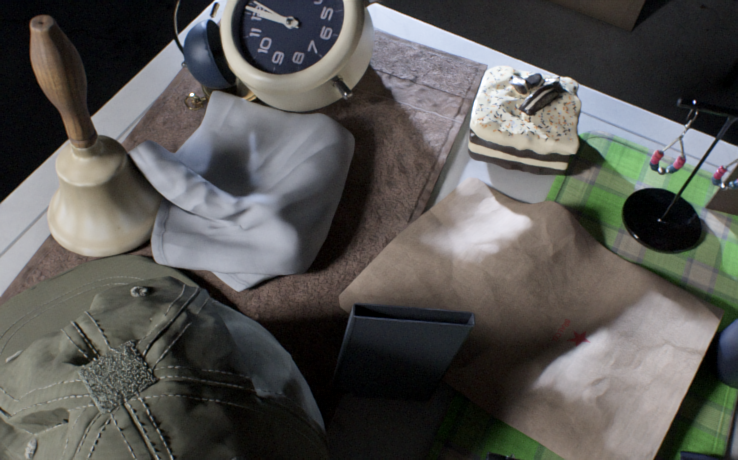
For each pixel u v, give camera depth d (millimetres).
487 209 527
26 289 465
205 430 305
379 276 486
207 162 525
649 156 570
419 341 375
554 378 450
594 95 609
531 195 544
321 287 483
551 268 494
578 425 430
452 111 582
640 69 1724
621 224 530
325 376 448
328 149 519
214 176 515
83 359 322
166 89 576
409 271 487
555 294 490
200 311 343
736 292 503
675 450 437
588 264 505
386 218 518
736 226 536
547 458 429
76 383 303
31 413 306
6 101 1542
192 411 304
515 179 552
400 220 518
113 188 462
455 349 383
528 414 436
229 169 519
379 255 497
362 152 551
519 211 518
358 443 430
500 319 472
